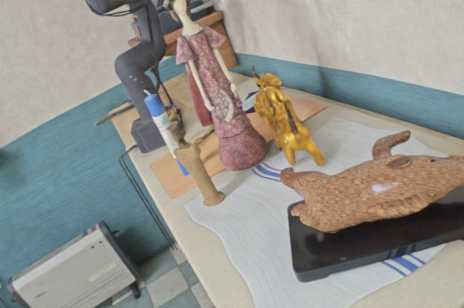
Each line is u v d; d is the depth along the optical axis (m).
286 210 0.653
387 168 0.474
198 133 1.092
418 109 0.724
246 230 0.648
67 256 1.715
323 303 0.465
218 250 0.631
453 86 0.613
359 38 0.771
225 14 1.316
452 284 0.412
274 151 0.842
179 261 2.026
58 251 1.736
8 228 1.769
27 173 1.738
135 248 2.094
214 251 0.633
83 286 1.786
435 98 0.667
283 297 0.498
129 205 2.005
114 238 1.819
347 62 0.854
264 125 0.967
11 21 1.518
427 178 0.456
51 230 1.867
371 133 0.753
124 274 1.868
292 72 1.116
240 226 0.663
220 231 0.671
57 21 1.600
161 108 0.819
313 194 0.498
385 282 0.454
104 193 1.929
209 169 0.878
